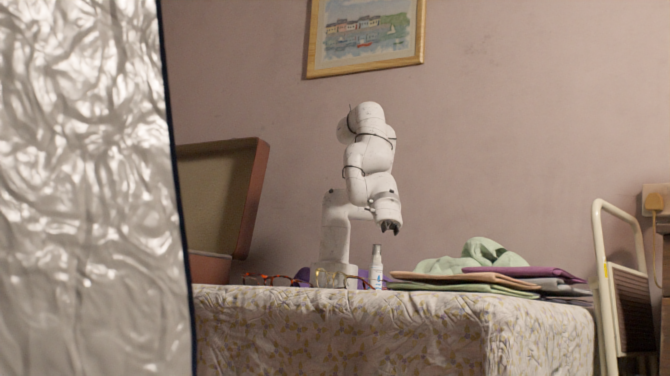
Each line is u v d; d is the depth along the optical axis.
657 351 2.110
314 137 2.874
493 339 1.407
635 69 2.279
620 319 1.797
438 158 2.587
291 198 2.883
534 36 2.474
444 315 1.460
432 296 1.500
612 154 2.276
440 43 2.656
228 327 1.732
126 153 0.468
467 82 2.576
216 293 1.777
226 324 1.736
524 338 1.454
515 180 2.429
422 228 2.575
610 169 2.272
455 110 2.583
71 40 0.459
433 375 1.452
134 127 0.480
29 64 0.425
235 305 1.731
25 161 0.404
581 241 2.283
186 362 0.449
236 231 2.675
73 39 0.460
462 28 2.620
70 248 0.408
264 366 1.666
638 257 2.127
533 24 2.482
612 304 1.788
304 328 1.625
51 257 0.396
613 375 1.733
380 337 1.524
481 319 1.419
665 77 2.226
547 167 2.379
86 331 0.396
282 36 3.041
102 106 0.465
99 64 0.474
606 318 1.765
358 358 1.544
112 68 0.481
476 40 2.584
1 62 0.407
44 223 0.401
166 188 0.483
